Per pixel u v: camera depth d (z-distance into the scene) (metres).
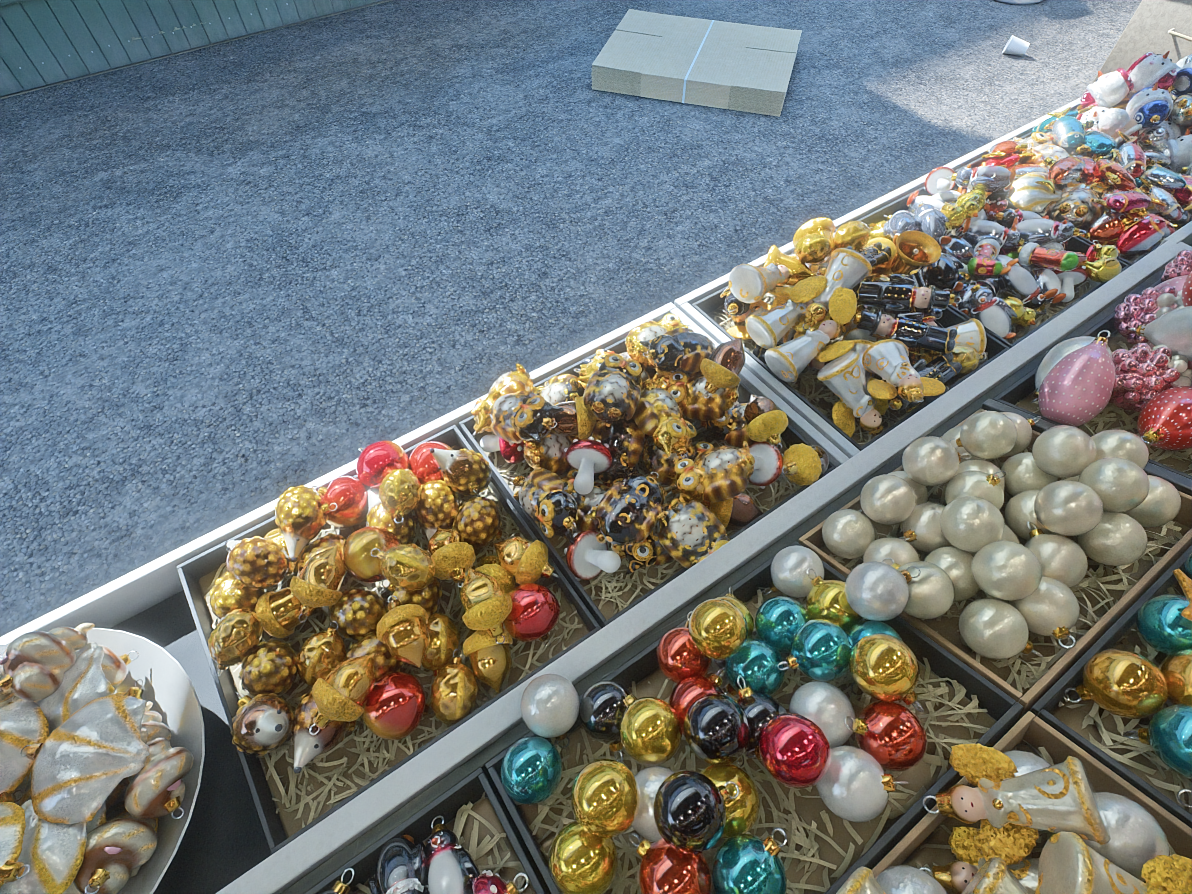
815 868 0.250
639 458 0.501
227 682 0.423
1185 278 0.445
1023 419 0.380
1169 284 0.451
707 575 0.345
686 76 2.830
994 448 0.349
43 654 0.362
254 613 0.415
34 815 0.338
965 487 0.333
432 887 0.253
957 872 0.230
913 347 0.547
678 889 0.230
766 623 0.309
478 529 0.460
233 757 0.415
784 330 0.563
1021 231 0.661
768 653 0.293
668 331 0.529
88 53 3.027
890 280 0.567
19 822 0.326
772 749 0.246
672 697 0.290
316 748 0.376
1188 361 0.396
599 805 0.237
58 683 0.366
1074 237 0.677
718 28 3.125
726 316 0.636
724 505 0.469
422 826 0.283
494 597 0.401
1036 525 0.328
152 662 0.420
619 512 0.435
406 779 0.287
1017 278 0.610
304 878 0.271
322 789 0.389
